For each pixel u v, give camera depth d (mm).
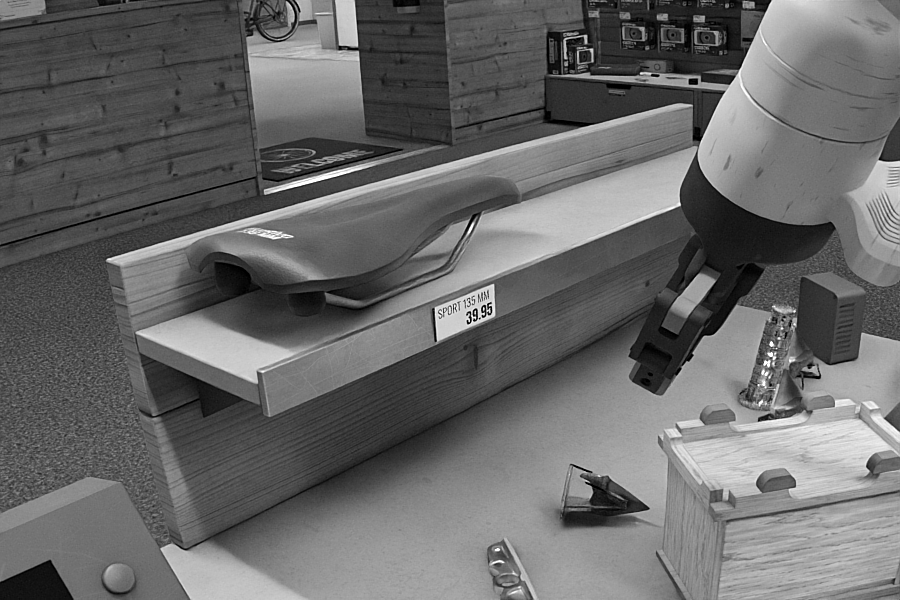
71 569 549
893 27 358
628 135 1003
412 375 852
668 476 655
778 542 585
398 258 620
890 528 598
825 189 414
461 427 889
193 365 601
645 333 479
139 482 2168
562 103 5862
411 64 5438
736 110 416
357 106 6902
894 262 399
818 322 977
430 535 728
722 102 431
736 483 592
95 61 3816
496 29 5478
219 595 663
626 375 975
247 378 565
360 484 802
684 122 1076
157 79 4047
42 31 3614
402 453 848
